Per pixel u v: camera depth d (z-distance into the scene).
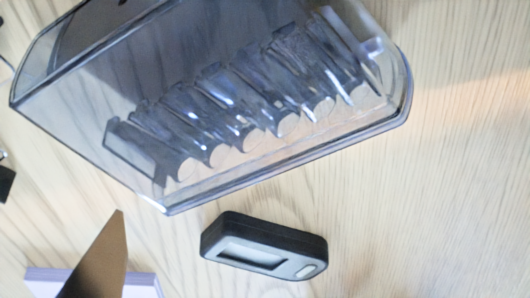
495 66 0.182
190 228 0.265
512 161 0.222
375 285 0.311
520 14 0.165
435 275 0.302
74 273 0.085
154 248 0.281
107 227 0.104
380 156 0.221
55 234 0.273
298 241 0.259
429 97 0.195
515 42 0.174
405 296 0.323
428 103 0.197
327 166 0.226
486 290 0.319
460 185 0.235
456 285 0.312
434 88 0.191
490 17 0.166
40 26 0.172
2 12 0.167
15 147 0.220
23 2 0.165
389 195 0.242
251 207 0.250
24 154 0.224
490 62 0.181
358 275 0.301
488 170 0.227
